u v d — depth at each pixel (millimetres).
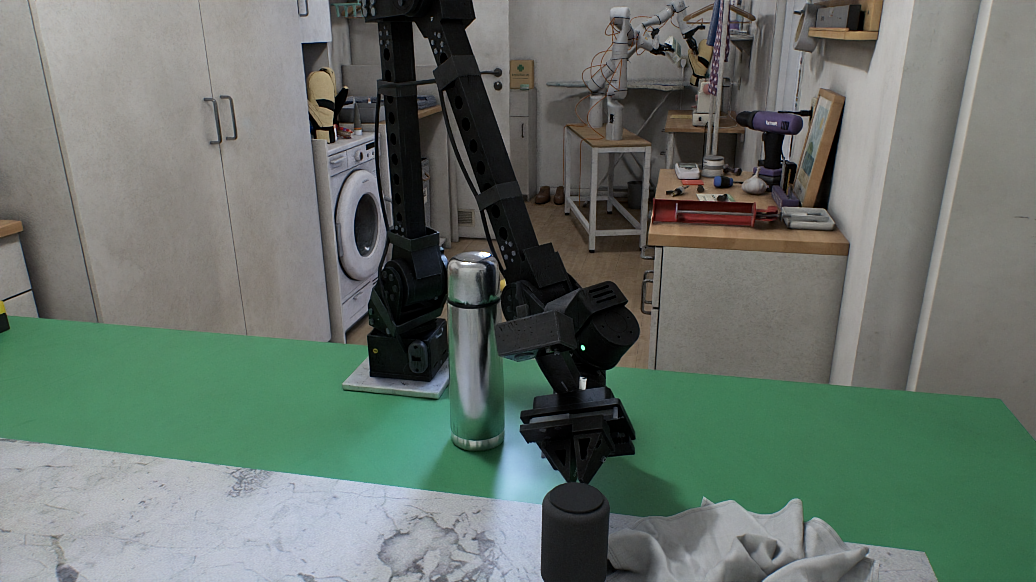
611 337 747
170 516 808
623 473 881
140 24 1930
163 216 2066
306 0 3078
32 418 1015
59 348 1237
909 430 969
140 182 1968
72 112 1733
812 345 1642
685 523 782
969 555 741
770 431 969
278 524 794
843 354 1546
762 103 3406
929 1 1221
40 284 1873
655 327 1709
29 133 1728
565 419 736
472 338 875
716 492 844
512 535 774
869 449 926
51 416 1020
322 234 3024
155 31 1986
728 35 3375
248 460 913
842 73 1739
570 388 763
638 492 845
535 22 5663
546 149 5975
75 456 923
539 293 823
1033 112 1200
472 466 897
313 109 3070
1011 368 1344
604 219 5297
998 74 1192
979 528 780
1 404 1054
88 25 1762
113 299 1900
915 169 1312
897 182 1325
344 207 3104
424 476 878
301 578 716
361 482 866
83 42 1751
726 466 893
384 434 969
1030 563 729
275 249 2662
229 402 1055
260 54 2485
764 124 1999
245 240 2471
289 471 890
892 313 1405
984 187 1252
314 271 2965
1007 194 1248
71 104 1728
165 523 797
